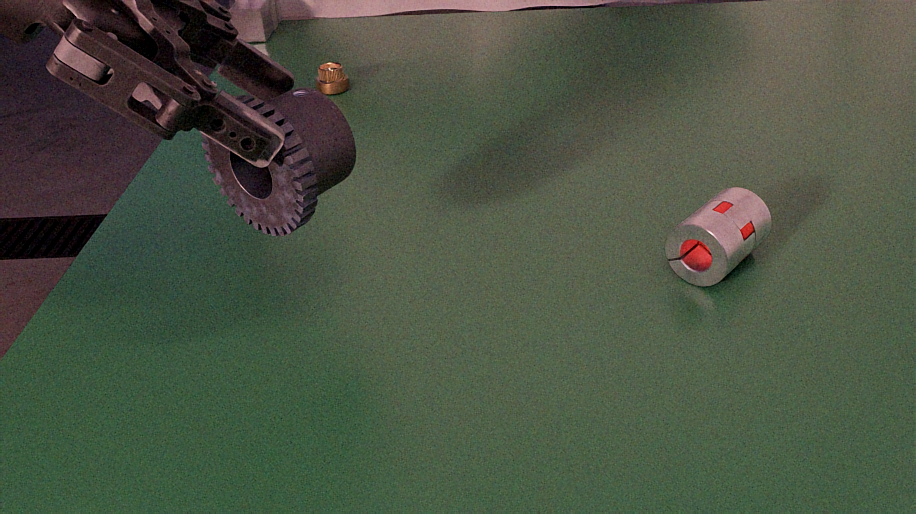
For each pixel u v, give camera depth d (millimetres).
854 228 582
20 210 2239
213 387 474
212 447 435
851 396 445
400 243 592
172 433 445
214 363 491
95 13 402
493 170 678
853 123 720
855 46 872
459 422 442
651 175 659
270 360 491
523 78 839
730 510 387
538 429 435
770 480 400
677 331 497
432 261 571
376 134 745
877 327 492
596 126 738
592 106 775
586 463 414
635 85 812
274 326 518
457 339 500
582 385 461
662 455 417
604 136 721
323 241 599
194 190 672
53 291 561
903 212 596
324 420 448
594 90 806
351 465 420
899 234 573
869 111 739
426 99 806
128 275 573
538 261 565
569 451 422
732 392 452
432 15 1023
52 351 507
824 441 419
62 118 2749
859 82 793
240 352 499
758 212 538
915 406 437
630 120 745
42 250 2065
